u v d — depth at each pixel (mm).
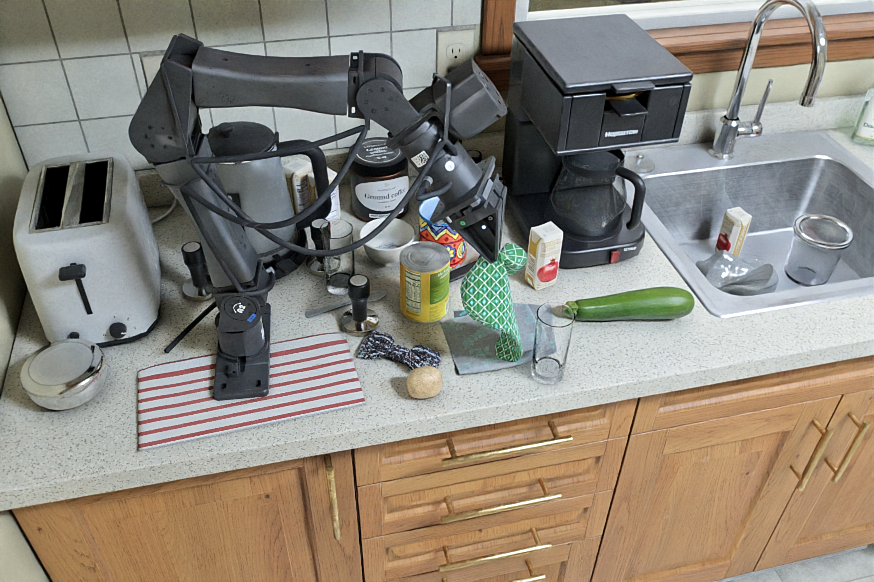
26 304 1230
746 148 1627
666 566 1609
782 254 1634
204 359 1138
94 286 1082
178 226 1396
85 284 1077
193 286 1244
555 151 1159
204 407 1067
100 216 1208
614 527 1451
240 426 1040
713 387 1250
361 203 1386
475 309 1027
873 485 1594
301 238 1343
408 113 881
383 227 920
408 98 1439
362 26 1334
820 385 1315
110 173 1170
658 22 1515
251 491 1146
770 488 1497
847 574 1879
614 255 1295
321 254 923
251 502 1159
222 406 1068
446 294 1195
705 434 1326
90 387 1051
